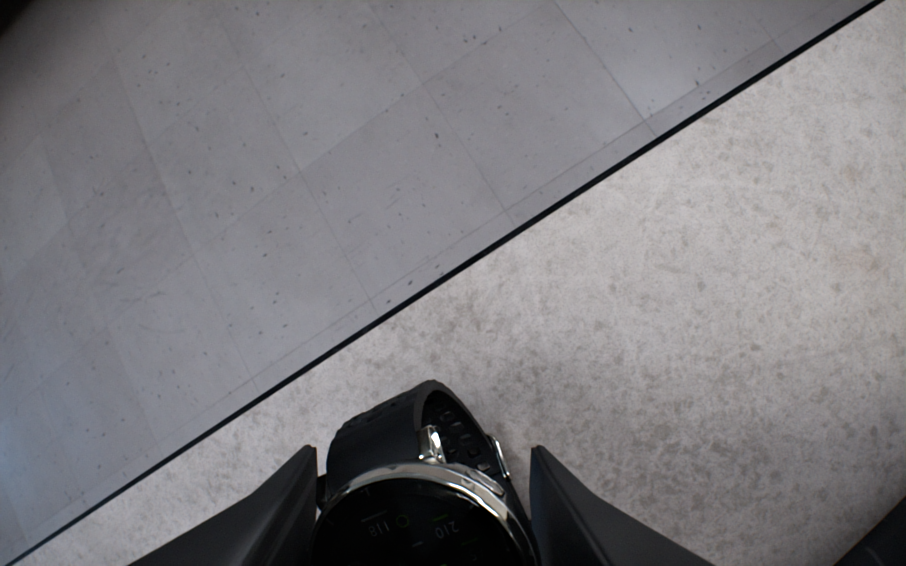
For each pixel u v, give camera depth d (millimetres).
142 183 1298
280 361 1182
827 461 148
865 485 144
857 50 150
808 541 148
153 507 200
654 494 160
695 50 1015
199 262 1244
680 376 160
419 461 113
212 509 194
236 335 1211
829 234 151
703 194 161
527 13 1097
